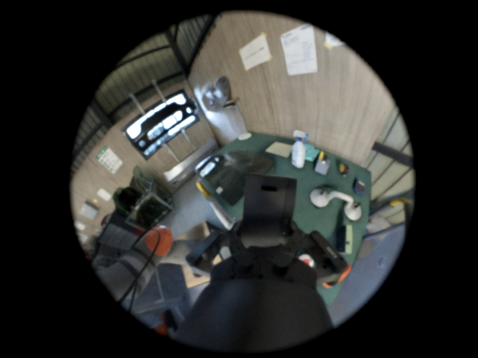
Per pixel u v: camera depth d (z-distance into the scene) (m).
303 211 0.420
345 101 0.280
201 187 0.840
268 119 0.888
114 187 1.069
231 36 0.305
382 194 0.374
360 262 0.312
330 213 0.354
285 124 0.784
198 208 1.640
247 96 0.820
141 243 0.229
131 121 0.929
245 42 0.323
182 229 1.428
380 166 0.330
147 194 1.244
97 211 0.777
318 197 0.402
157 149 1.540
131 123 0.955
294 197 0.108
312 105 0.469
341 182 0.418
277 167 0.666
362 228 0.231
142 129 0.955
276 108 0.719
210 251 0.085
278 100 0.640
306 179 0.527
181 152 1.946
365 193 0.306
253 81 0.626
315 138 0.641
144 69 0.622
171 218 1.676
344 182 0.408
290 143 0.809
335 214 0.339
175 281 0.817
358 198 0.316
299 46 0.205
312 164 0.580
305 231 0.357
